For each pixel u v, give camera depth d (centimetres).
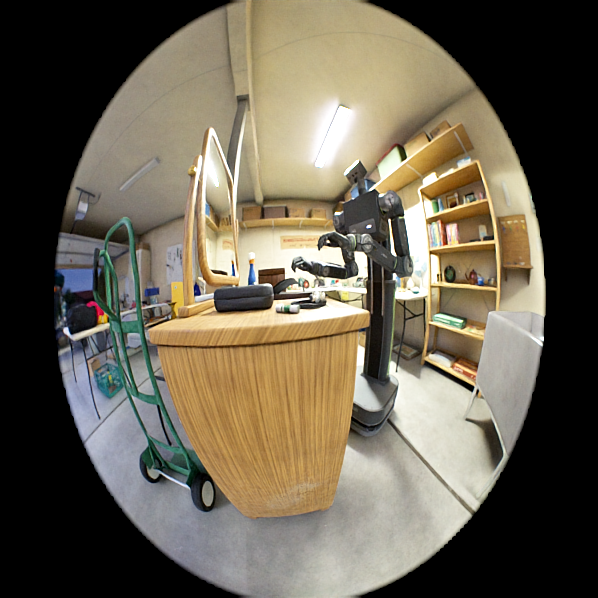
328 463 27.8
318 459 26.9
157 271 285.3
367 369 98.6
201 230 32.6
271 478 25.2
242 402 22.4
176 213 262.9
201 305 33.9
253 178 209.6
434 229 101.4
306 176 256.4
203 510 18.8
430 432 50.1
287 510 28.4
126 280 218.4
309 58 44.3
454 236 76.3
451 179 64.0
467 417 35.0
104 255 14.1
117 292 22.6
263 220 305.3
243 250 336.6
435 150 67.1
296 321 21.9
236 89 57.9
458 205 64.3
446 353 105.2
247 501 24.8
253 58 37.4
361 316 23.6
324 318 22.6
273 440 24.1
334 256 380.4
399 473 38.3
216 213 45.5
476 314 67.8
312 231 364.6
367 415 68.5
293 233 356.2
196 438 20.8
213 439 21.7
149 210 187.2
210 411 21.3
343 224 92.3
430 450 38.8
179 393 19.8
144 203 155.8
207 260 37.1
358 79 58.9
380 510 24.0
